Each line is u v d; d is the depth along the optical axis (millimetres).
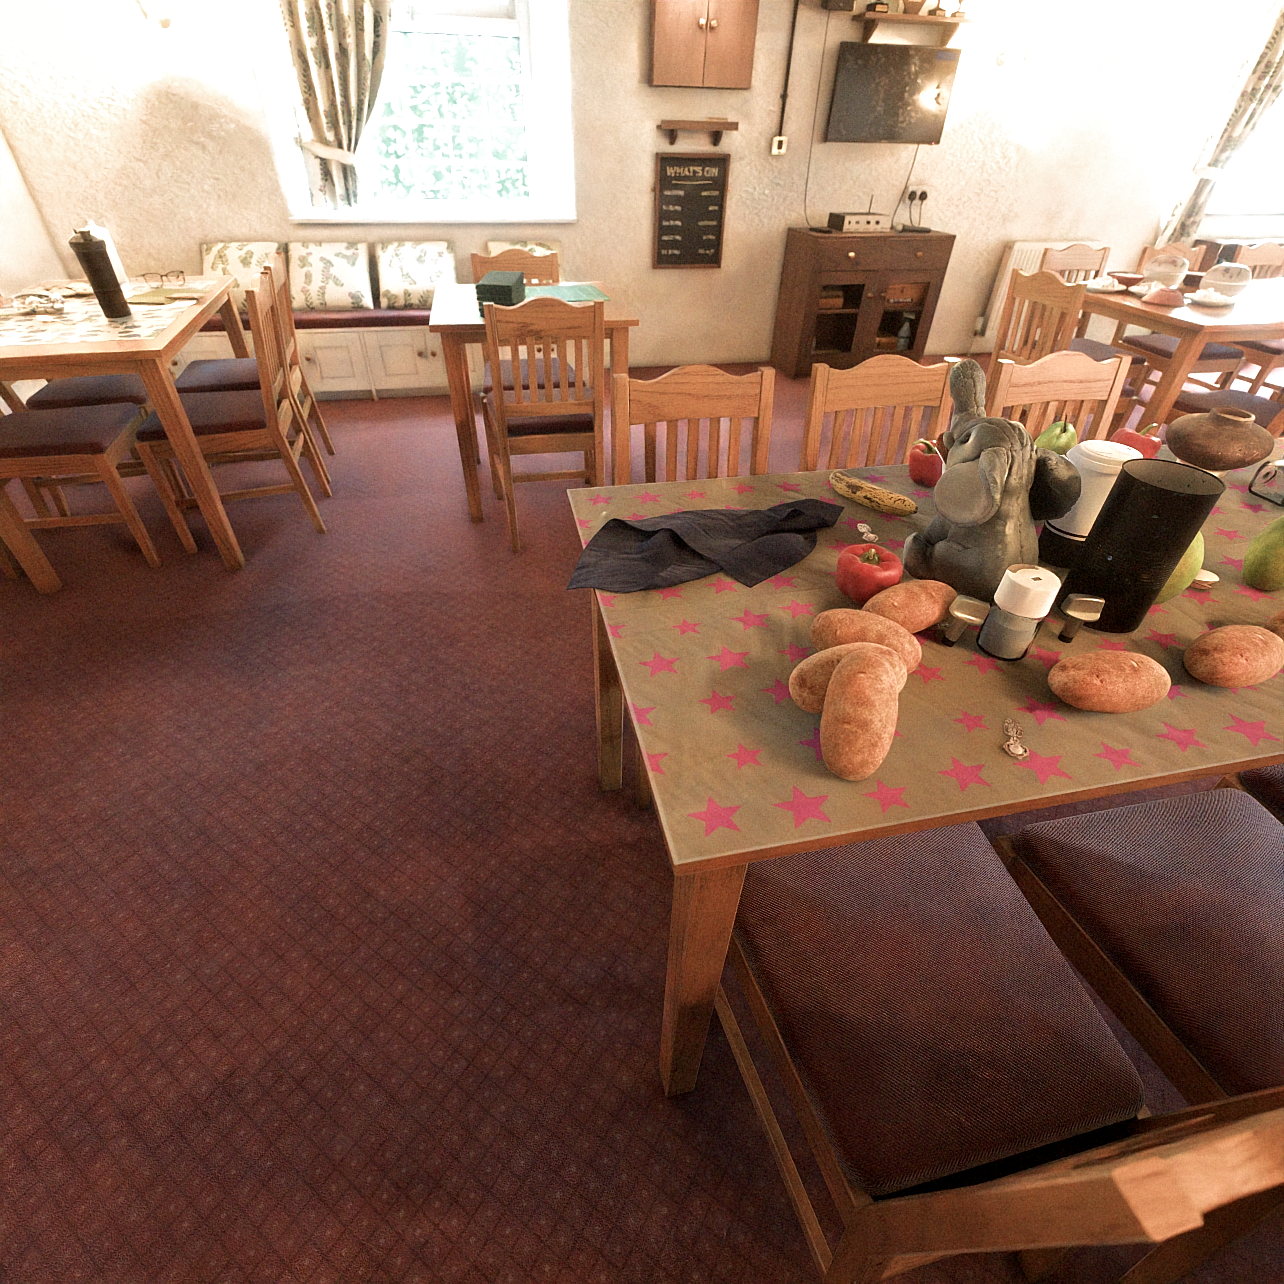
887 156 3878
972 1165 647
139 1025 1119
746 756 658
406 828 1444
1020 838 941
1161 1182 315
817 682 676
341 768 1576
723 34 3289
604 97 3436
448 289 2544
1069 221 4339
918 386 1495
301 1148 989
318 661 1888
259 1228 916
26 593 2133
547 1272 887
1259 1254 915
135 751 1606
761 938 806
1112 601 801
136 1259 889
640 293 4056
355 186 3526
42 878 1333
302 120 3299
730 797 617
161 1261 888
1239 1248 920
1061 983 766
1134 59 3841
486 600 2150
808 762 653
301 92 3251
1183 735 693
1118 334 3406
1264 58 3872
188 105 3125
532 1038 1115
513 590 2199
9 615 2037
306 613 2074
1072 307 2381
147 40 2969
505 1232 918
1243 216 4573
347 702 1756
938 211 4129
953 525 862
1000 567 828
